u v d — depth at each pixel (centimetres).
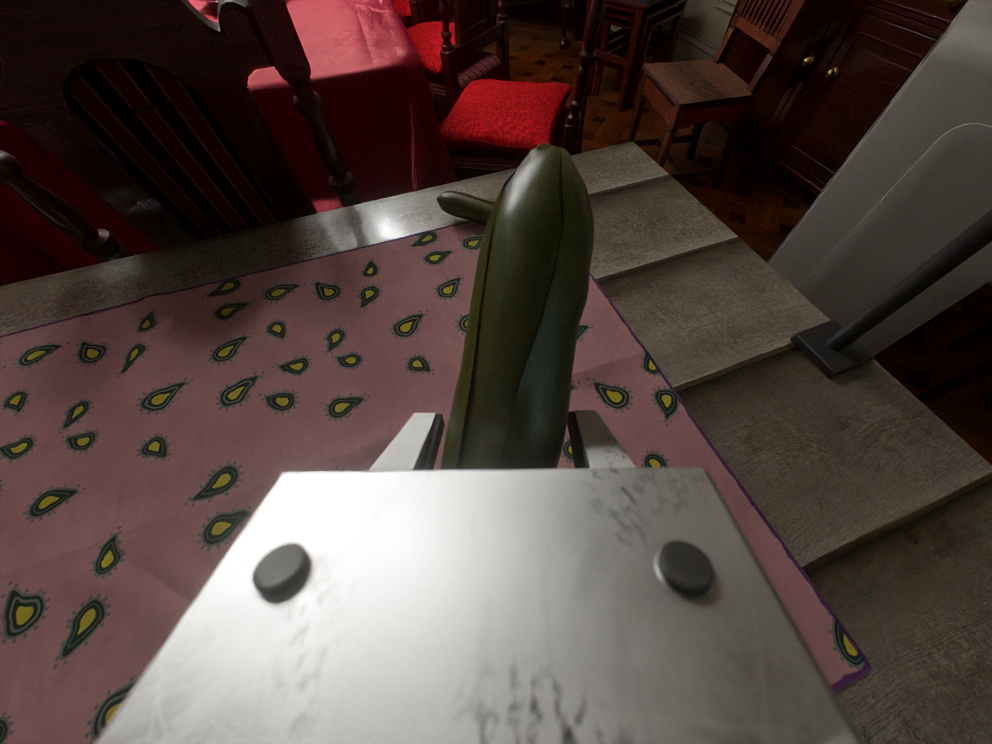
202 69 44.9
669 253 50.7
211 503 33.6
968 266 76.9
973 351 130.8
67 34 38.6
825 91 143.8
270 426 37.7
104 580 30.3
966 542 31.1
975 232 27.6
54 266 90.3
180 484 34.6
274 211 64.0
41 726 25.8
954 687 26.2
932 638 27.7
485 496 5.3
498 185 60.0
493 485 5.4
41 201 49.4
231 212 61.0
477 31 144.2
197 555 31.4
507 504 5.1
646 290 47.1
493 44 293.3
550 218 9.0
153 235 58.5
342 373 41.0
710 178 190.0
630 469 5.6
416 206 57.3
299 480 5.6
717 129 216.6
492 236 9.6
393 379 40.5
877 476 34.2
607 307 45.6
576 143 109.4
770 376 40.0
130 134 47.8
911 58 119.3
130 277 49.8
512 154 120.0
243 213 61.9
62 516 33.3
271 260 51.2
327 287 48.1
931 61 63.6
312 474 5.7
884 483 33.8
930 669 26.7
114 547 31.6
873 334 97.4
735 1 209.6
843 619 28.4
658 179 60.2
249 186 58.9
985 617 28.3
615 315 44.9
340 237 53.6
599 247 51.6
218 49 44.1
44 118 42.9
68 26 38.2
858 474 34.3
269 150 55.3
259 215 63.3
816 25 140.2
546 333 9.2
